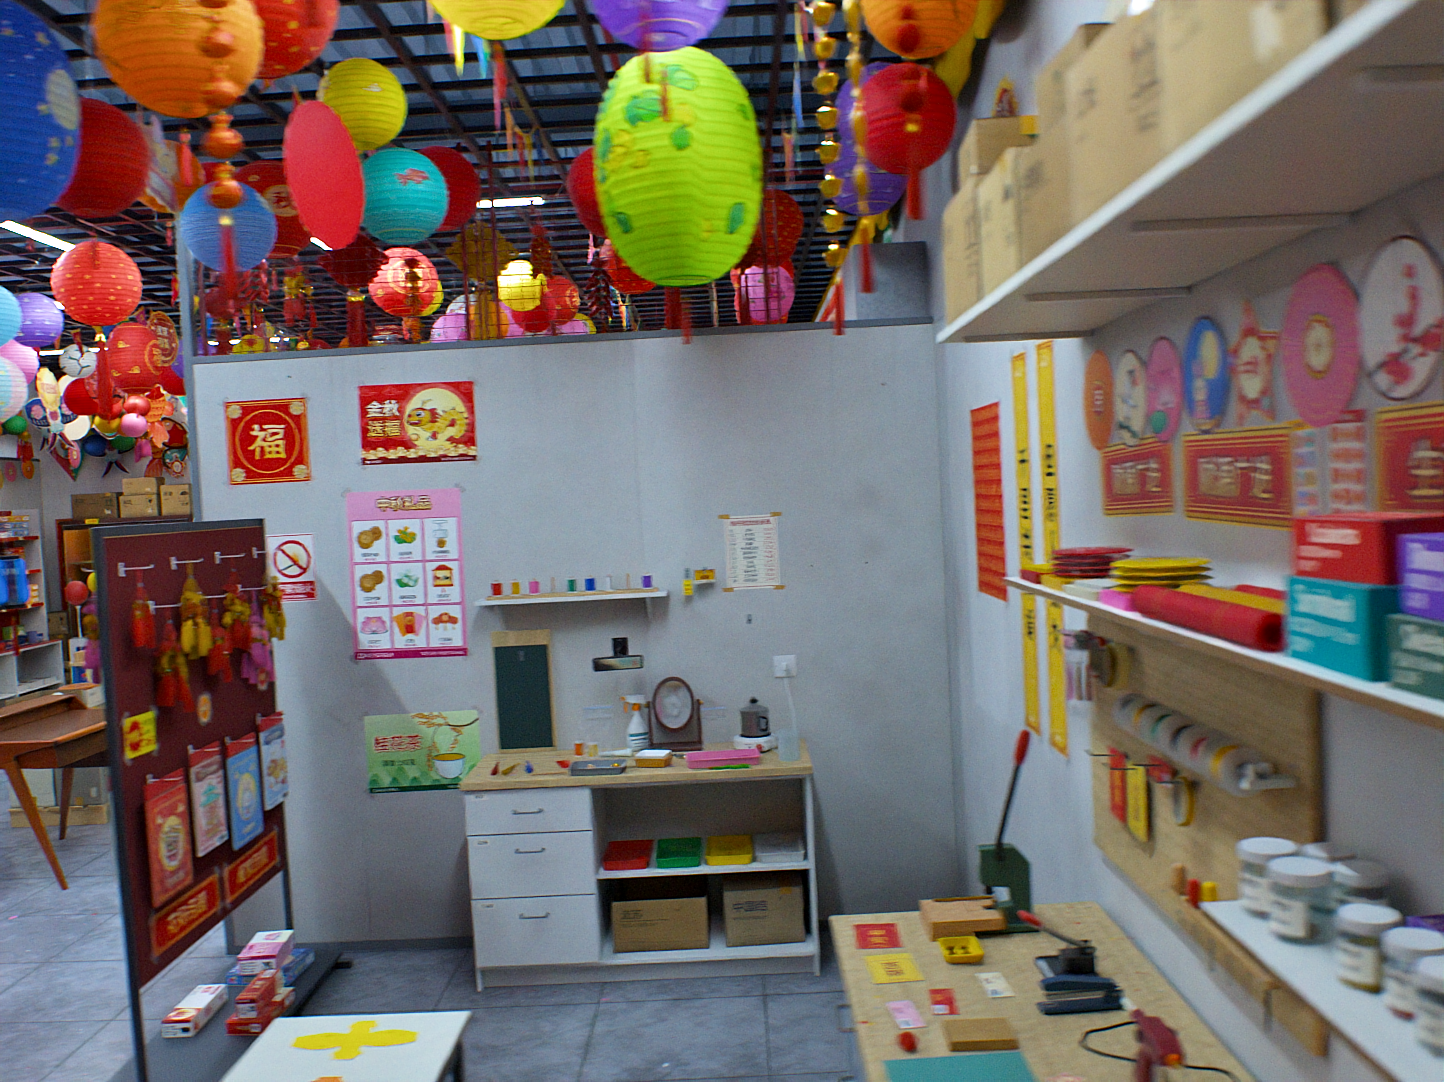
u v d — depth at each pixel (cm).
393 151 368.6
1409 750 149.7
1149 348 236.5
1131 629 249.2
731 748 474.0
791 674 484.6
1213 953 211.8
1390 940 128.4
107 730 345.0
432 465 483.0
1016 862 271.9
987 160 249.1
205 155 721.3
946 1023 221.8
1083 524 288.1
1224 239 170.1
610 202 235.5
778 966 446.7
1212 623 159.4
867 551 483.6
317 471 483.4
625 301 915.1
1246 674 192.8
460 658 486.0
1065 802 316.7
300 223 424.3
